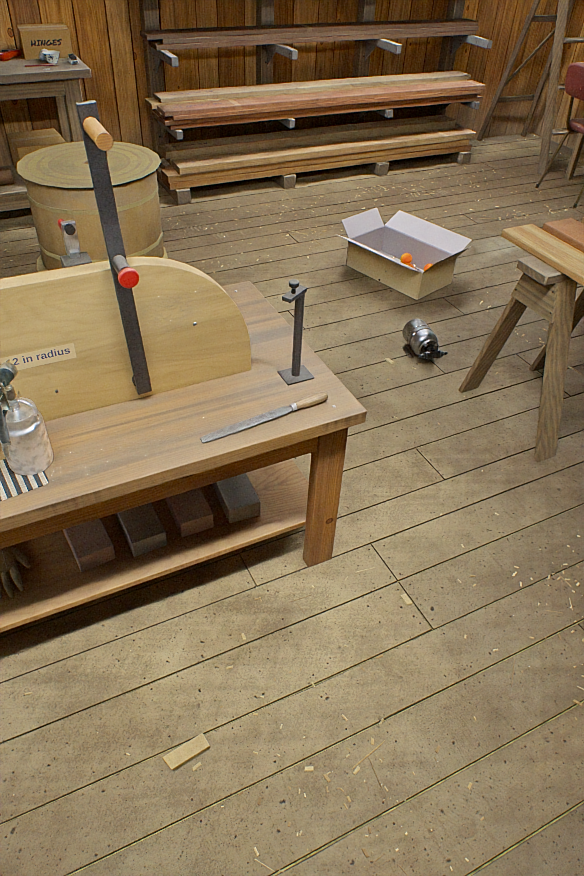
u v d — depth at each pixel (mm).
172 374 1633
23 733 1597
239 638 1822
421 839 1452
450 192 4528
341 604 1924
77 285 1376
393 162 4971
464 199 4440
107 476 1419
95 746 1581
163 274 1452
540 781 1556
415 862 1416
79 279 1370
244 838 1441
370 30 4243
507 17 4948
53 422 1549
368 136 4725
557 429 2402
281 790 1521
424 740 1624
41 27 3501
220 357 1669
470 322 3188
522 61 5251
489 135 5562
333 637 1837
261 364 1765
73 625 1834
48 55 3412
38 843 1415
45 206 2358
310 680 1735
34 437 1351
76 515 1458
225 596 1928
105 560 1774
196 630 1836
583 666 1795
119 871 1382
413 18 4624
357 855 1423
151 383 1621
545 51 5293
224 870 1392
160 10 3891
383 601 1935
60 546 1818
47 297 1363
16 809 1465
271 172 4357
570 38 4550
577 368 2917
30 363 1438
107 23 3811
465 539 2130
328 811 1490
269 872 1393
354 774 1554
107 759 1559
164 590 1936
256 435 1541
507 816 1494
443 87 4554
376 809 1497
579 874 1408
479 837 1459
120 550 1816
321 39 4134
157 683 1712
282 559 2039
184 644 1801
